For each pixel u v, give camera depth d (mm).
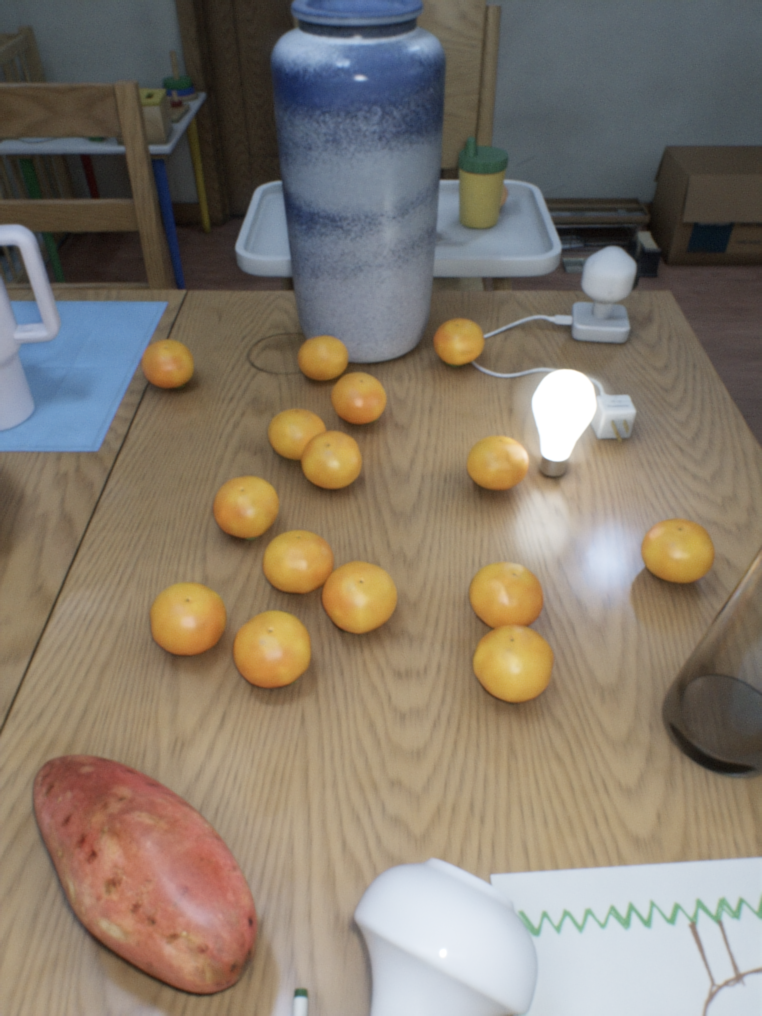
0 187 3152
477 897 402
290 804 538
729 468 809
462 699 601
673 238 2854
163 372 886
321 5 804
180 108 2661
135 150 1239
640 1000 447
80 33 2792
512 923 401
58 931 477
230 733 579
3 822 529
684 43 2795
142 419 879
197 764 561
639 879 498
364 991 452
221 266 2935
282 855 511
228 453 832
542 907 485
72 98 1198
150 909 411
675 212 2830
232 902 419
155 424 872
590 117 2960
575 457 824
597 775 553
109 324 1041
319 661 628
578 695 603
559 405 726
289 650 579
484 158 1180
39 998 450
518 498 776
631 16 2742
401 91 756
